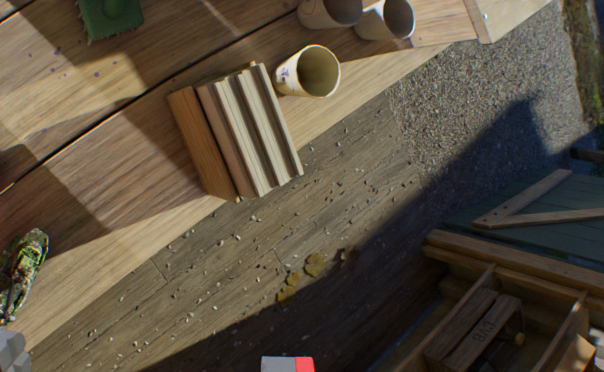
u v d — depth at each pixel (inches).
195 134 18.16
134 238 19.90
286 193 64.10
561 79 96.67
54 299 18.68
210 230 59.86
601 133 114.93
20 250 15.86
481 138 82.39
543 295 62.95
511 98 85.69
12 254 15.95
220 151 17.68
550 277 56.18
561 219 64.12
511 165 89.15
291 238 65.91
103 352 56.04
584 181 77.78
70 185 18.15
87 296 19.37
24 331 18.24
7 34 15.48
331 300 71.68
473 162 82.31
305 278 68.45
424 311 83.21
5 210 17.02
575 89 101.69
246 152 16.55
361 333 76.34
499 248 65.78
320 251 68.79
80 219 18.62
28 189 17.33
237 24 20.06
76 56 17.12
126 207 19.47
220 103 15.91
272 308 66.76
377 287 75.87
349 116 66.56
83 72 17.42
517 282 61.15
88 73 17.53
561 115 98.52
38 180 17.47
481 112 81.20
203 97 16.36
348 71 23.37
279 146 17.30
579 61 100.96
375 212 72.42
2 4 15.01
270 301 66.35
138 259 20.17
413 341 79.02
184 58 19.29
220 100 15.78
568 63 98.14
